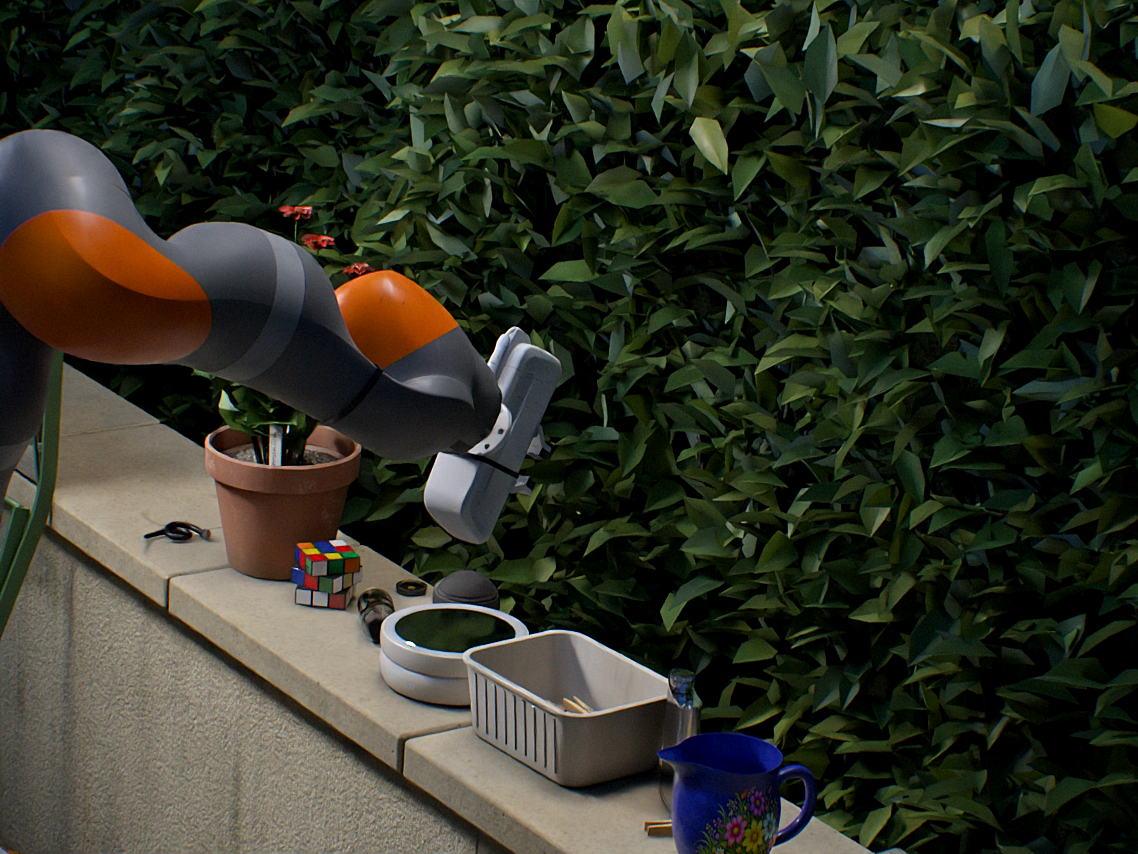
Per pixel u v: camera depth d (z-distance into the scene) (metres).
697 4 3.368
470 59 3.805
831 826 3.356
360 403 2.812
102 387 4.200
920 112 3.069
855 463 3.198
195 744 3.613
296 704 3.403
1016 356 2.963
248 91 4.287
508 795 3.053
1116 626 3.014
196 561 3.604
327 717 3.288
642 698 3.160
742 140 3.556
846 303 3.179
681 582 3.603
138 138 4.320
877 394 3.151
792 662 3.408
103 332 2.585
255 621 3.438
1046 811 3.004
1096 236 2.890
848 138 3.207
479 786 3.069
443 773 3.111
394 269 3.883
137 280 2.587
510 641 3.205
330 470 3.509
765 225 3.421
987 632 3.161
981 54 2.930
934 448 3.104
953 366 3.077
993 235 2.952
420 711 3.233
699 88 3.366
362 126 3.995
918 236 3.000
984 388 3.127
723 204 3.512
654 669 3.567
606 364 3.828
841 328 3.202
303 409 2.824
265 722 3.466
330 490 3.520
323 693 3.289
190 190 4.281
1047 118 3.155
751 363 3.471
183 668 3.613
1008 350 3.274
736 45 3.258
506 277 3.984
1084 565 3.060
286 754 3.436
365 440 2.855
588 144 3.621
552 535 3.778
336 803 3.358
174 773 3.667
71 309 2.566
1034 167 3.217
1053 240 2.909
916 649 3.171
